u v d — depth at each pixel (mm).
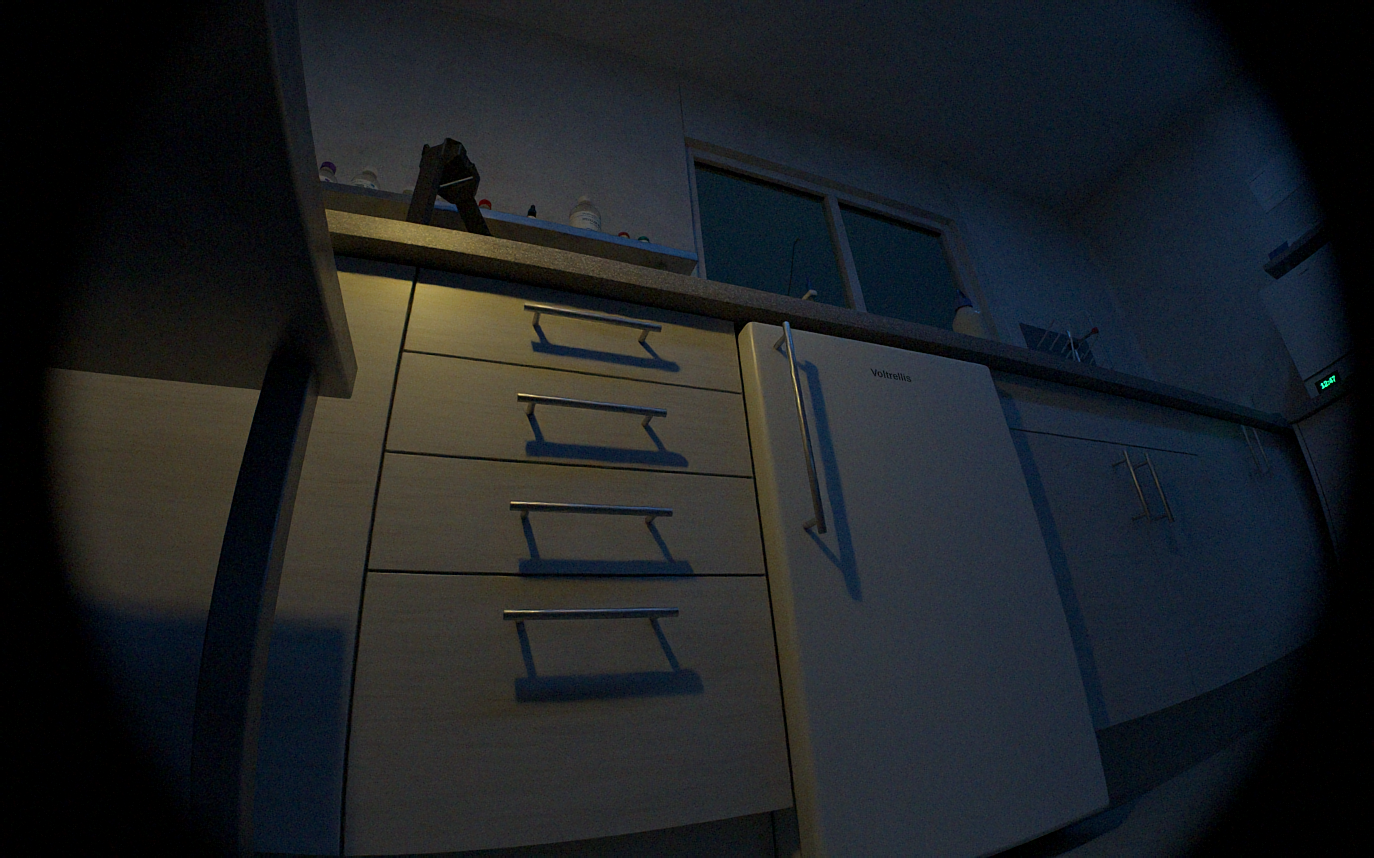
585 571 697
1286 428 1750
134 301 390
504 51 2033
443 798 539
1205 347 2543
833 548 800
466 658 607
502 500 698
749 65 2391
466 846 527
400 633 592
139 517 533
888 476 898
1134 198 2927
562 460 749
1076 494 1128
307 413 491
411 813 522
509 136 1843
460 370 751
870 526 841
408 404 705
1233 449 1541
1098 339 2760
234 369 489
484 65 1958
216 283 389
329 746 520
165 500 551
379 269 769
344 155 1570
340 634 569
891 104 2602
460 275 814
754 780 660
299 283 401
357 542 615
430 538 647
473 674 602
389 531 633
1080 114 2660
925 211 2640
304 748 511
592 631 670
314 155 344
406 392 710
